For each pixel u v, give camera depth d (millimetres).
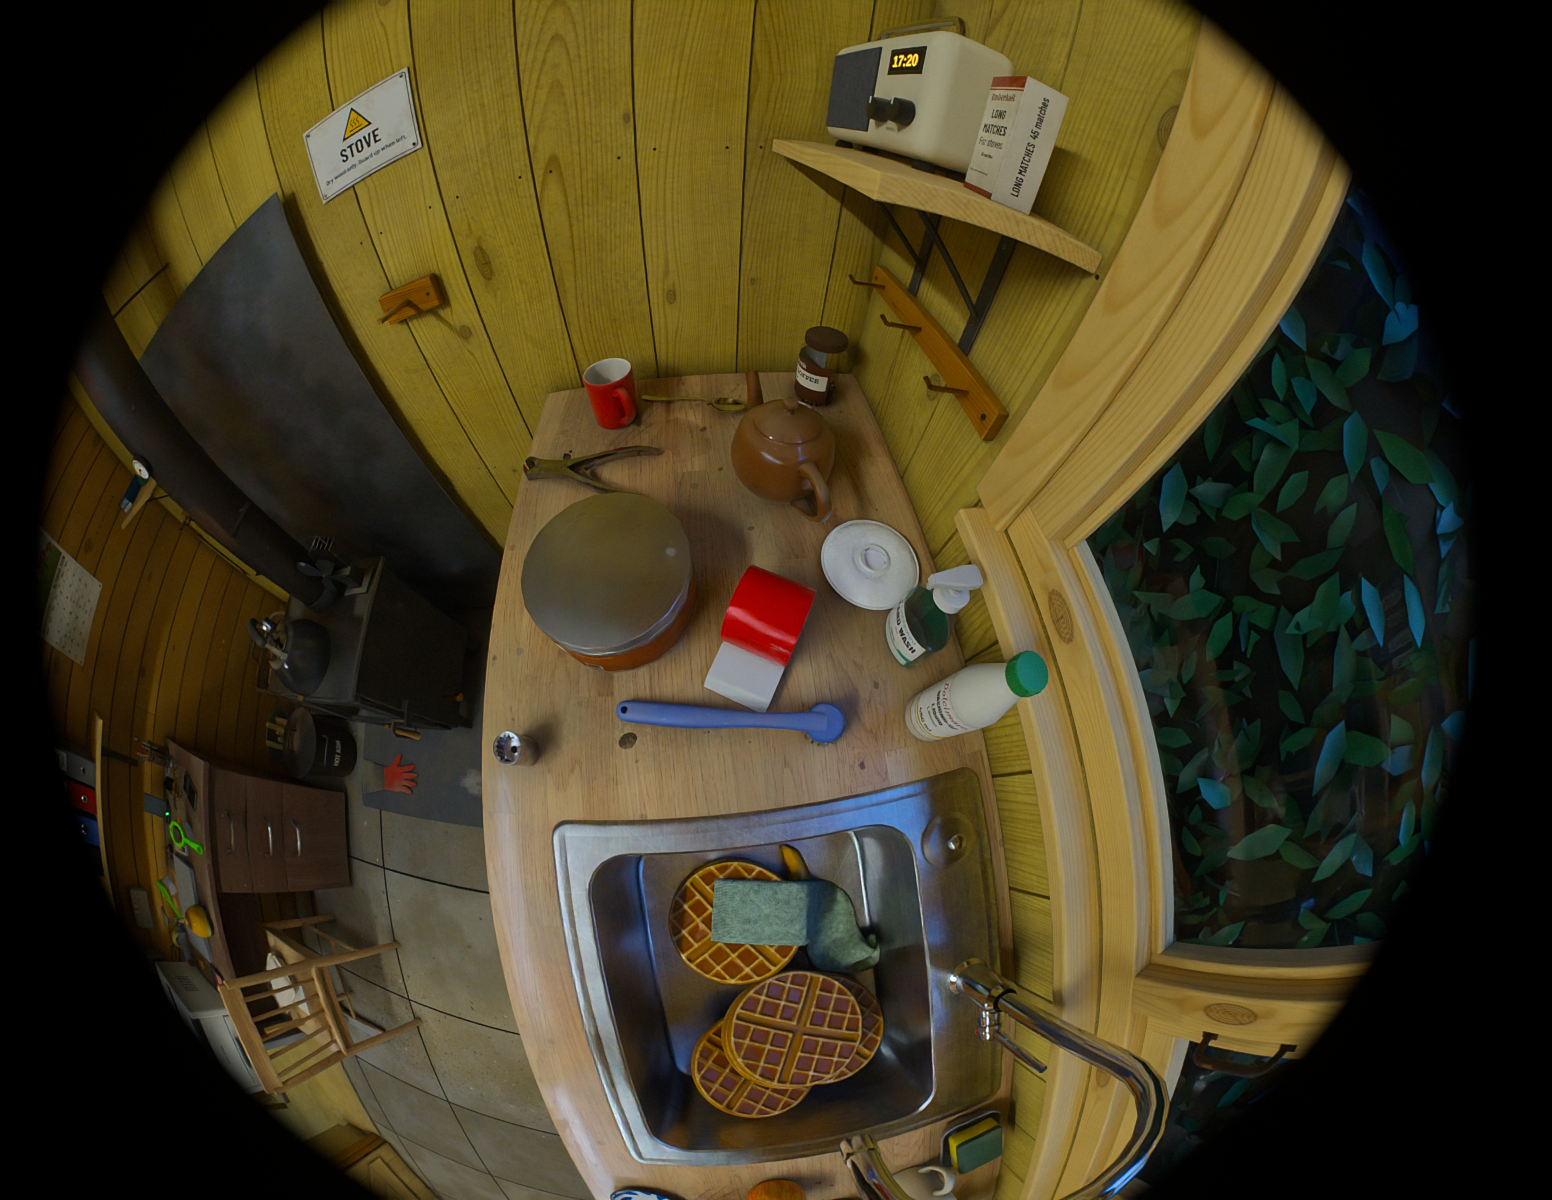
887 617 483
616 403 571
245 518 394
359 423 553
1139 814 208
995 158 147
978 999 229
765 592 401
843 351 574
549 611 377
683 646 463
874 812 385
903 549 520
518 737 359
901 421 579
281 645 502
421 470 726
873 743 423
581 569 401
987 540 375
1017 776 361
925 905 333
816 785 399
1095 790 251
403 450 659
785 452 464
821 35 184
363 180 193
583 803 372
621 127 292
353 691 617
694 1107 233
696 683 444
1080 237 182
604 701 426
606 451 571
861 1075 282
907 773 408
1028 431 306
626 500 444
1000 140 133
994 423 352
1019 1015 176
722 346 668
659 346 647
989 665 310
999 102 112
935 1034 246
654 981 389
